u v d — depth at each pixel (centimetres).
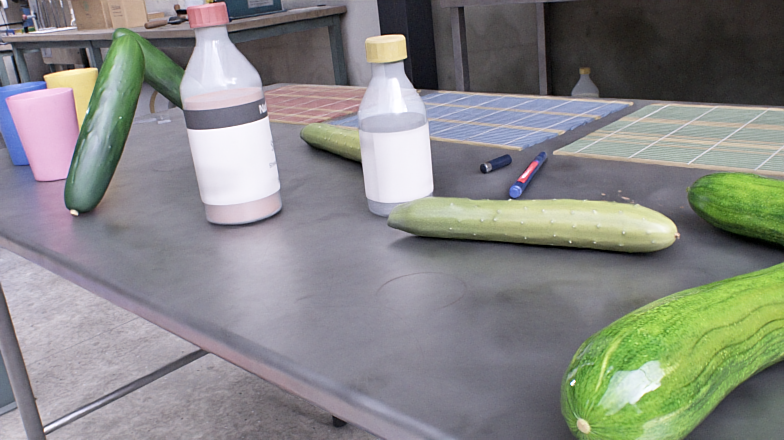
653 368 27.8
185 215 68.6
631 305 42.4
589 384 28.1
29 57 580.4
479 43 274.4
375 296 47.3
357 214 63.4
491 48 271.4
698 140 72.6
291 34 348.6
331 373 38.9
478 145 81.4
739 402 32.7
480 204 53.4
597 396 27.7
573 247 51.4
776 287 34.0
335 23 315.4
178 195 75.4
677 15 220.8
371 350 40.8
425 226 54.8
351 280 50.2
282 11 314.8
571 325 41.0
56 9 441.7
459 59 219.8
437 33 286.9
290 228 61.8
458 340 40.7
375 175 60.6
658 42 227.3
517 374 36.8
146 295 51.8
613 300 43.2
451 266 50.6
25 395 107.2
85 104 106.7
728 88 217.0
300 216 64.5
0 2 556.4
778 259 46.0
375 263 52.5
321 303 47.2
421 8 280.7
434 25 286.7
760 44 207.3
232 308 48.0
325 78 341.3
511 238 52.3
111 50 75.8
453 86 289.5
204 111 60.6
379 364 39.2
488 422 33.4
